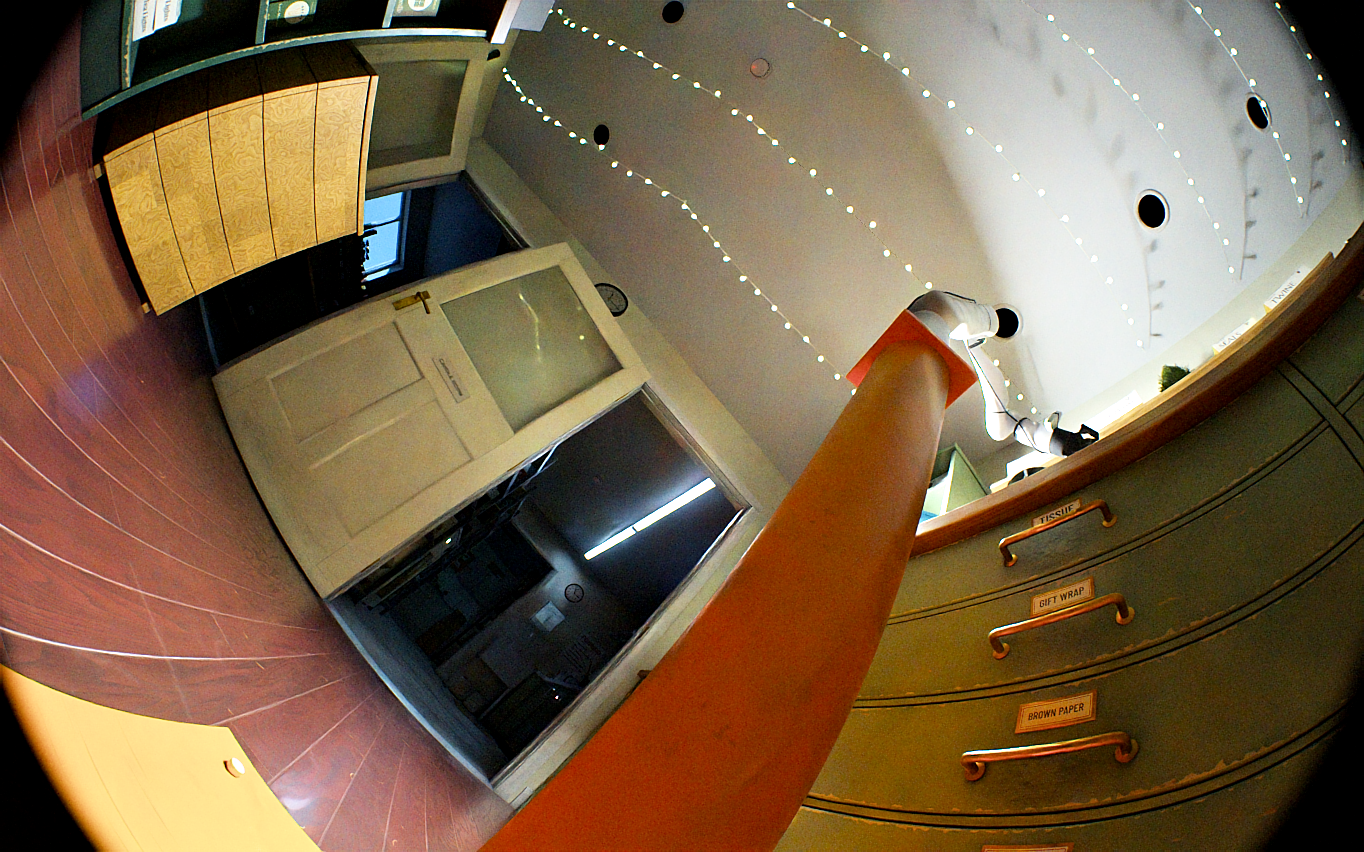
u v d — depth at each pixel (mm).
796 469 2761
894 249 1800
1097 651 253
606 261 2872
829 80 1554
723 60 1755
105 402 223
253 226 603
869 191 1734
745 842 122
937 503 1580
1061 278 1378
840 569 232
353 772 401
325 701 536
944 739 318
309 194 678
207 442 721
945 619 479
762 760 147
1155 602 227
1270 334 186
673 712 168
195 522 431
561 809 129
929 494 1587
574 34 2078
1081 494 434
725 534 2435
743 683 176
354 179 754
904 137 1515
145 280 406
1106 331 1326
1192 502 250
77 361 158
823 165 1793
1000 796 211
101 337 232
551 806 132
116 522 183
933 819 239
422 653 4555
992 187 1397
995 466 1808
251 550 693
